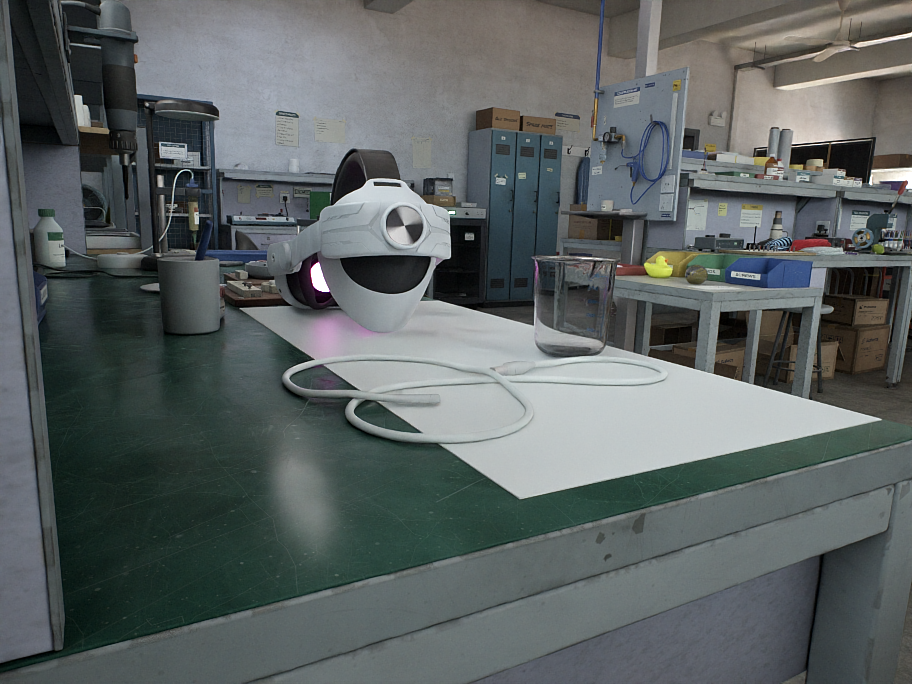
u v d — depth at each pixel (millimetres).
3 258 163
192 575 227
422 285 705
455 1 6471
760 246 3550
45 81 848
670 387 508
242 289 902
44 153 1673
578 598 283
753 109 8808
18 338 168
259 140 5809
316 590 222
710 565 325
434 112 6573
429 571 241
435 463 338
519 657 272
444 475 323
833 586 443
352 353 597
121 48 814
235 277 1164
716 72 8356
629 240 3667
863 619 427
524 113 7084
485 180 6555
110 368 517
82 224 1741
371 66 6179
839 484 369
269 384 484
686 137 8473
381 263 663
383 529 265
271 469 323
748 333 3145
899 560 421
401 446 362
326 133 6083
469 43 6624
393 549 249
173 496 290
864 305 4201
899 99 9822
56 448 343
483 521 275
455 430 389
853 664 435
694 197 3803
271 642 215
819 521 367
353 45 6062
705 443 380
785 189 3790
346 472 323
